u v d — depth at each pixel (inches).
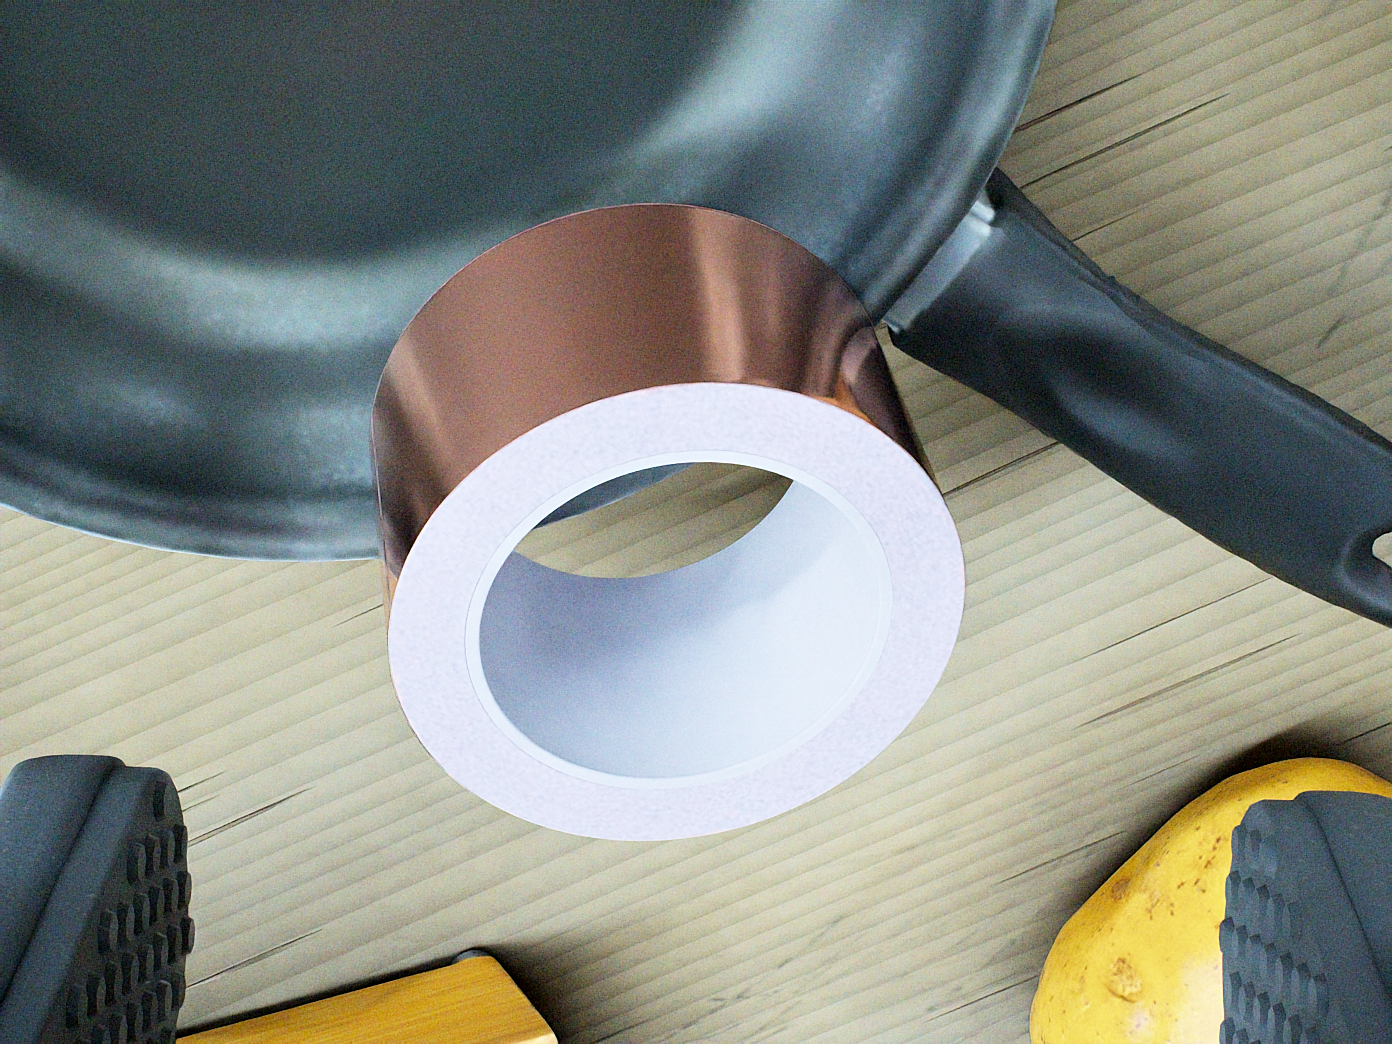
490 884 20.03
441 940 20.35
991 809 20.63
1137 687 20.01
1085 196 16.74
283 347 15.81
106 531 15.05
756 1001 21.68
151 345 15.51
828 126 15.29
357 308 15.90
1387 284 17.77
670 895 20.55
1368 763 21.20
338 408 15.85
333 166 15.34
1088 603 19.28
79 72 14.58
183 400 15.55
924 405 17.66
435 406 13.72
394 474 13.93
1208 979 19.18
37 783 6.87
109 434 15.23
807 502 15.51
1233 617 19.70
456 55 15.00
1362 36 16.34
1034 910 21.61
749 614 15.45
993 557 18.76
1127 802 20.92
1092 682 19.87
